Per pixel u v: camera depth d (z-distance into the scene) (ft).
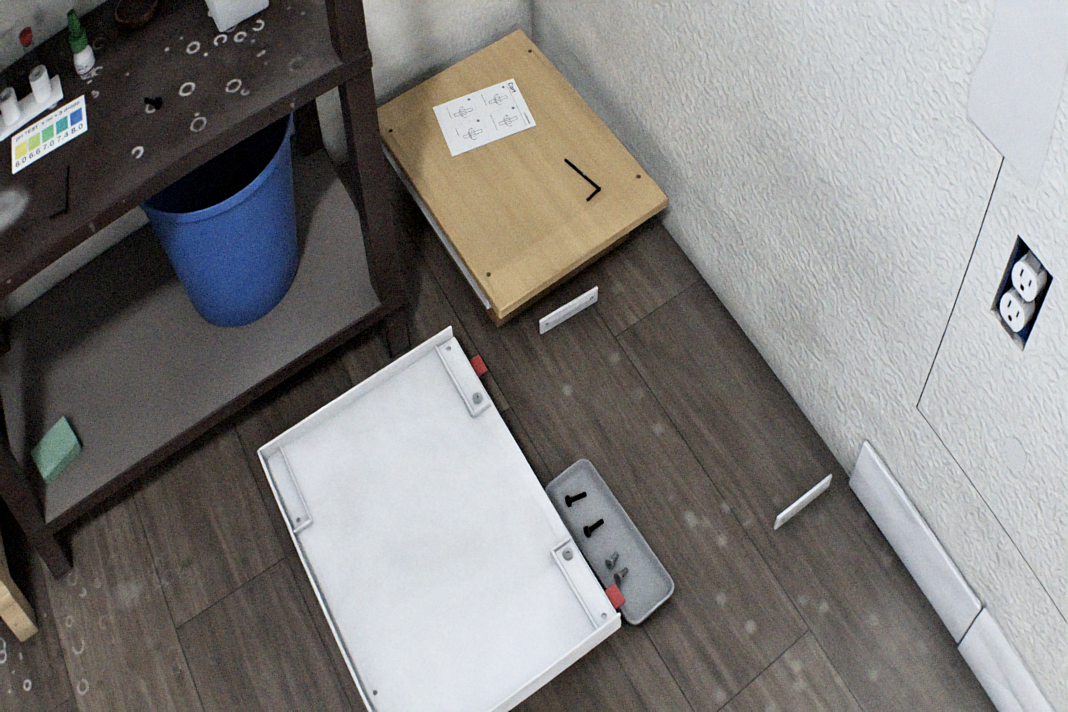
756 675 3.802
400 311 4.460
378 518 3.877
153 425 4.039
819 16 3.337
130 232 4.628
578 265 4.482
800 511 4.175
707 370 4.559
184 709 3.724
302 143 4.776
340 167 5.267
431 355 4.275
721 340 4.644
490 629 3.637
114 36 3.656
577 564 3.754
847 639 3.861
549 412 4.456
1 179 3.257
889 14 3.003
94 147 3.308
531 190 4.663
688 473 4.285
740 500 4.211
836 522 4.141
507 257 4.455
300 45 3.534
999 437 3.221
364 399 4.164
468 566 3.770
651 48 4.473
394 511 3.893
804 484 4.242
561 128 4.878
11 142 3.364
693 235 4.776
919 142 3.107
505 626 3.642
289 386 4.543
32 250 3.058
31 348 4.264
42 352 4.251
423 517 3.879
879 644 3.840
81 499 3.845
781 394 4.484
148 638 3.881
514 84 5.048
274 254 4.136
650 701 3.764
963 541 3.612
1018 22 2.483
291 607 3.976
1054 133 2.518
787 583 4.004
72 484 3.882
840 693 3.742
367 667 3.557
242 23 3.629
